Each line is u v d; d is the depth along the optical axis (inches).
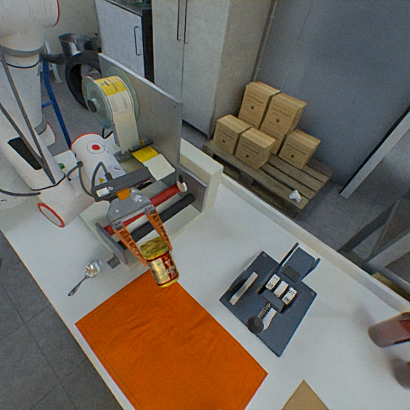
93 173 19.84
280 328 24.41
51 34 127.26
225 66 82.97
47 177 20.39
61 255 26.93
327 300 27.50
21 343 50.51
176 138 26.91
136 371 21.01
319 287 28.42
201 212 31.65
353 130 83.97
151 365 21.42
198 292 26.21
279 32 83.81
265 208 33.76
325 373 22.78
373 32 67.79
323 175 91.25
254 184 90.25
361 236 44.56
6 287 57.14
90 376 48.46
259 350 23.32
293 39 82.03
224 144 92.37
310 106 89.54
